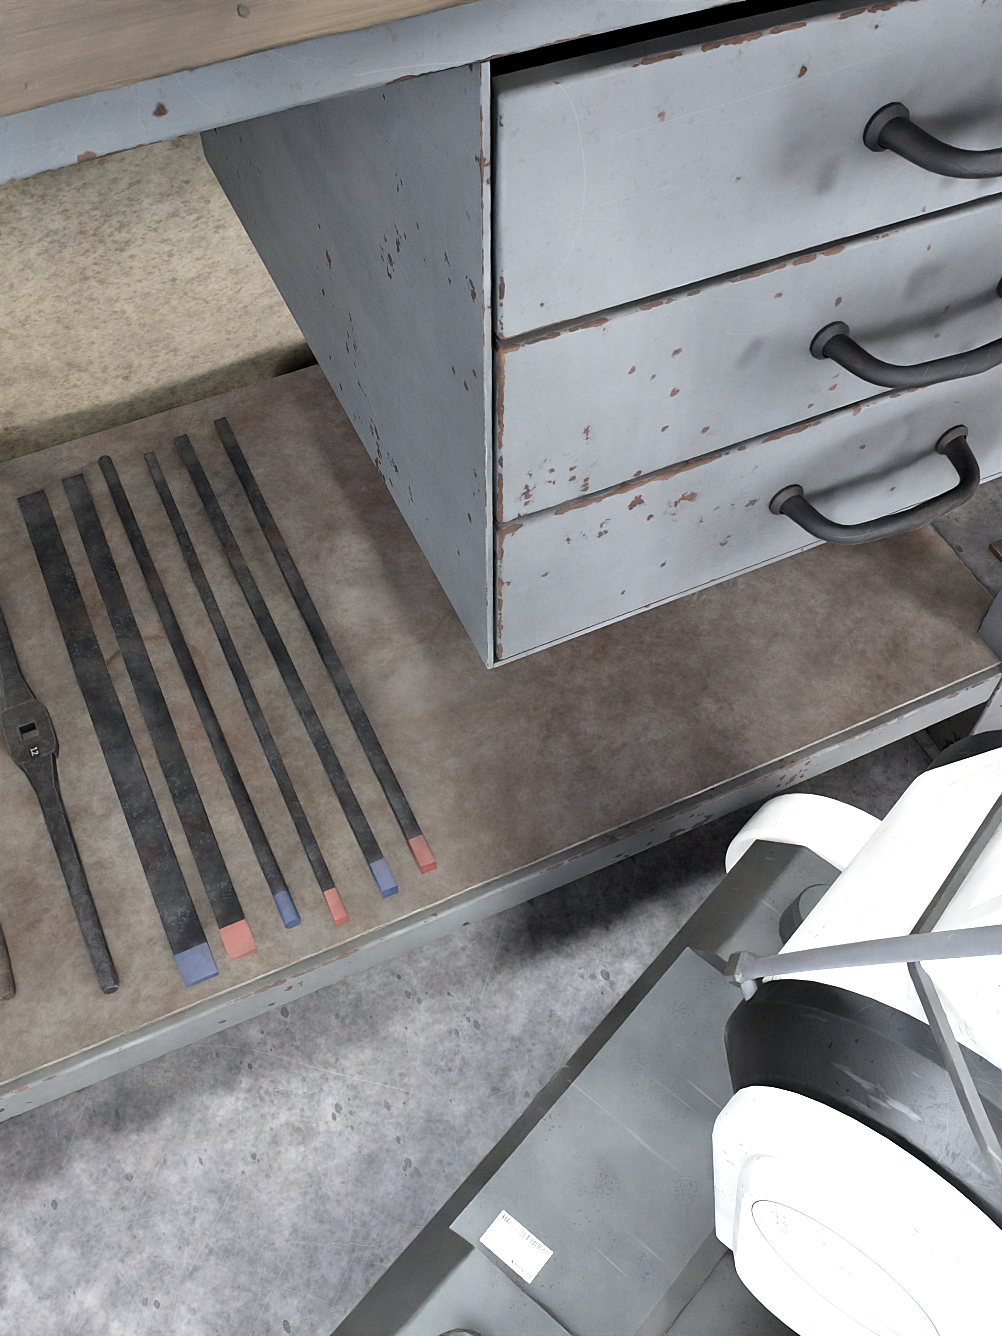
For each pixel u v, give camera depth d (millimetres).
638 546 646
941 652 1029
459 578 665
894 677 1015
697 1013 828
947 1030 315
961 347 633
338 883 911
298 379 1210
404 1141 965
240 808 933
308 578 1071
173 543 1093
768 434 624
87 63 300
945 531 1319
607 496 602
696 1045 816
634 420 566
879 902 369
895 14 448
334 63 373
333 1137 966
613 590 668
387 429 698
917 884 359
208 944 879
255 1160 956
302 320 815
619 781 959
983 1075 323
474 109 414
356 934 888
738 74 440
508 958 1050
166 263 1132
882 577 1073
